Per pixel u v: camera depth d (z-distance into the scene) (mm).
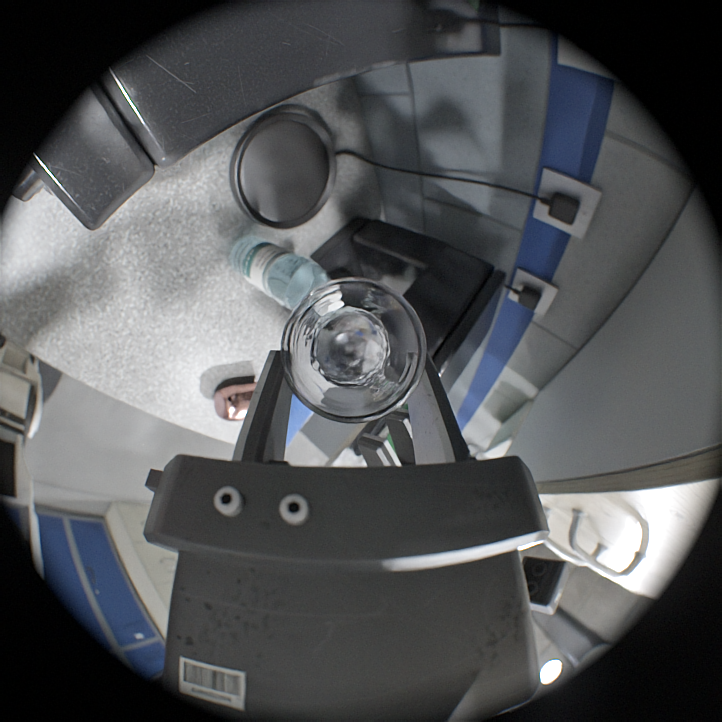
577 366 408
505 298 511
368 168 444
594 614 2167
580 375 365
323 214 437
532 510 50
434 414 87
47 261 152
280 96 69
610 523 166
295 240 426
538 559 153
